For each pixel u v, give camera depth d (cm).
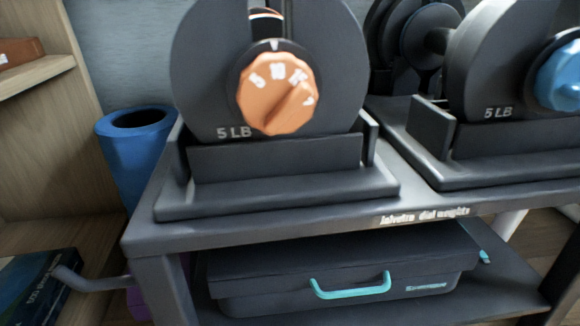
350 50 23.0
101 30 53.7
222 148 24.6
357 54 23.2
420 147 31.4
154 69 58.3
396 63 43.3
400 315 37.7
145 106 57.1
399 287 37.9
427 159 29.2
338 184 25.7
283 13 25.2
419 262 35.9
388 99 44.7
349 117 25.8
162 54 57.2
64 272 24.6
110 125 49.3
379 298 38.6
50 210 65.6
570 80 23.5
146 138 47.7
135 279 24.6
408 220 25.9
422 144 31.4
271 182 26.1
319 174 27.1
